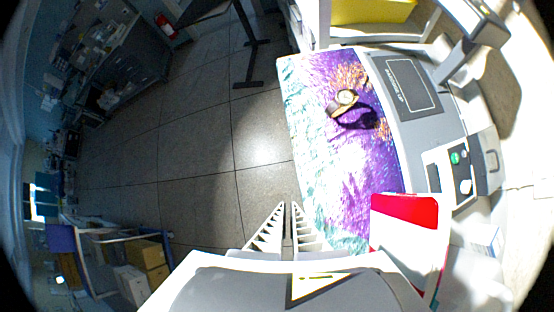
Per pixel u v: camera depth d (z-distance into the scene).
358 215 0.292
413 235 0.130
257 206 1.216
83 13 0.603
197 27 2.063
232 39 1.759
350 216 0.295
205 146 1.440
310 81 0.387
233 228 1.205
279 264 0.051
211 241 1.208
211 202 1.296
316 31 0.403
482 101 0.210
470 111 0.266
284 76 0.404
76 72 1.270
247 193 1.257
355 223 0.289
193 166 1.416
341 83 0.370
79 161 2.303
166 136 1.585
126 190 1.566
